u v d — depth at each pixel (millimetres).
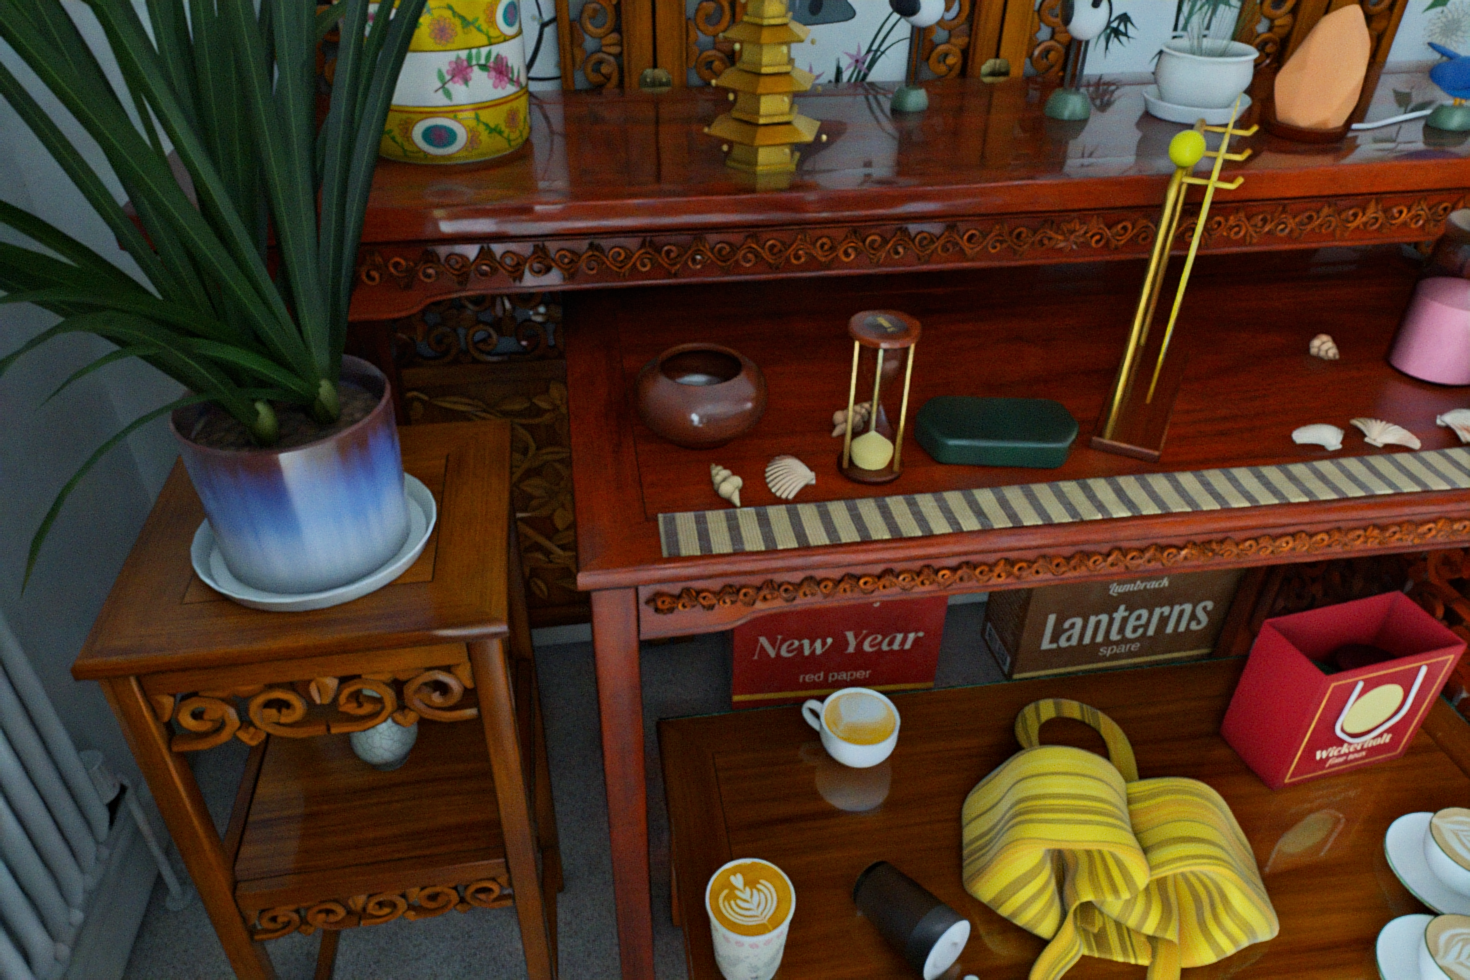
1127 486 1028
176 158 1139
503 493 1051
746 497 1009
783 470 1019
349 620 895
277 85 836
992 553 985
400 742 1159
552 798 1505
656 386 1036
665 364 1117
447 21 1059
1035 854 1118
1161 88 1315
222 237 788
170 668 865
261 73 765
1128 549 1022
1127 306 1373
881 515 984
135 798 1470
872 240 1168
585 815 1741
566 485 1818
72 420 1520
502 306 1612
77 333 1558
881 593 1003
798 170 1146
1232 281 1441
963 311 1355
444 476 1076
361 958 1534
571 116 1301
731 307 1356
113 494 1628
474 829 1126
